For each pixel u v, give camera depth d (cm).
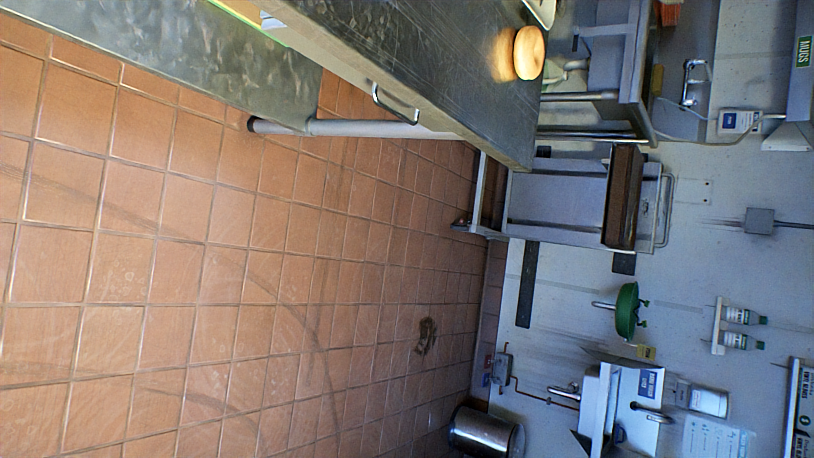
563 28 324.3
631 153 244.3
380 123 132.4
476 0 86.8
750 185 262.4
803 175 251.3
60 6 91.7
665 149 285.3
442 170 271.6
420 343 267.8
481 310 330.9
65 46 115.9
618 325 259.2
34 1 88.3
